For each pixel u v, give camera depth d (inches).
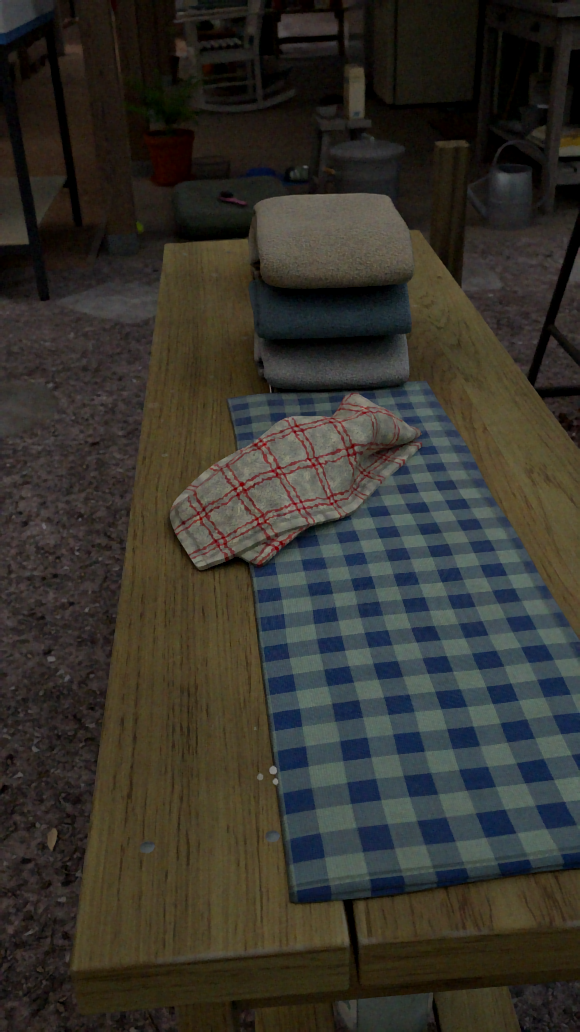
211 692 25.03
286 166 226.11
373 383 40.50
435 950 19.06
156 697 24.94
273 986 19.19
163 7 339.48
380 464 34.84
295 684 25.05
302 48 447.43
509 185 168.39
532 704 24.05
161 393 41.66
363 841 20.60
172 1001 19.19
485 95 215.00
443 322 47.96
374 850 20.39
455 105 287.94
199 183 194.05
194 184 192.94
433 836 20.65
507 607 27.47
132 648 26.70
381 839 20.62
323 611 27.67
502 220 171.34
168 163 209.90
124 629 27.45
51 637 76.11
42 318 140.95
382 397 40.19
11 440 106.64
